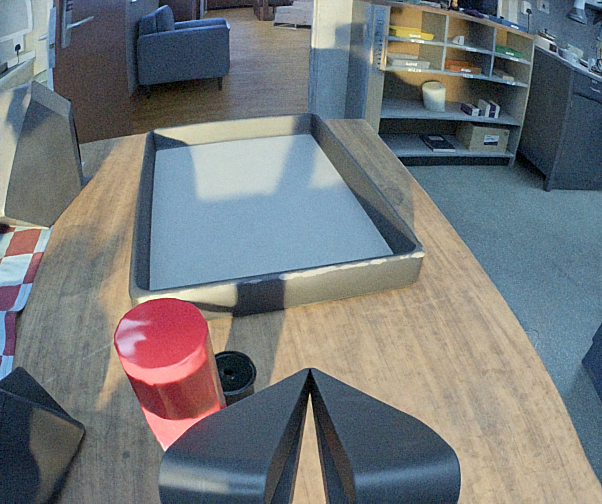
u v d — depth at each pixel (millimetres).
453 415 241
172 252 346
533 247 1827
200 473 64
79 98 1215
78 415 226
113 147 530
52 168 369
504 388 254
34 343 266
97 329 285
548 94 2060
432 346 286
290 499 98
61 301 304
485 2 2106
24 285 313
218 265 335
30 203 336
